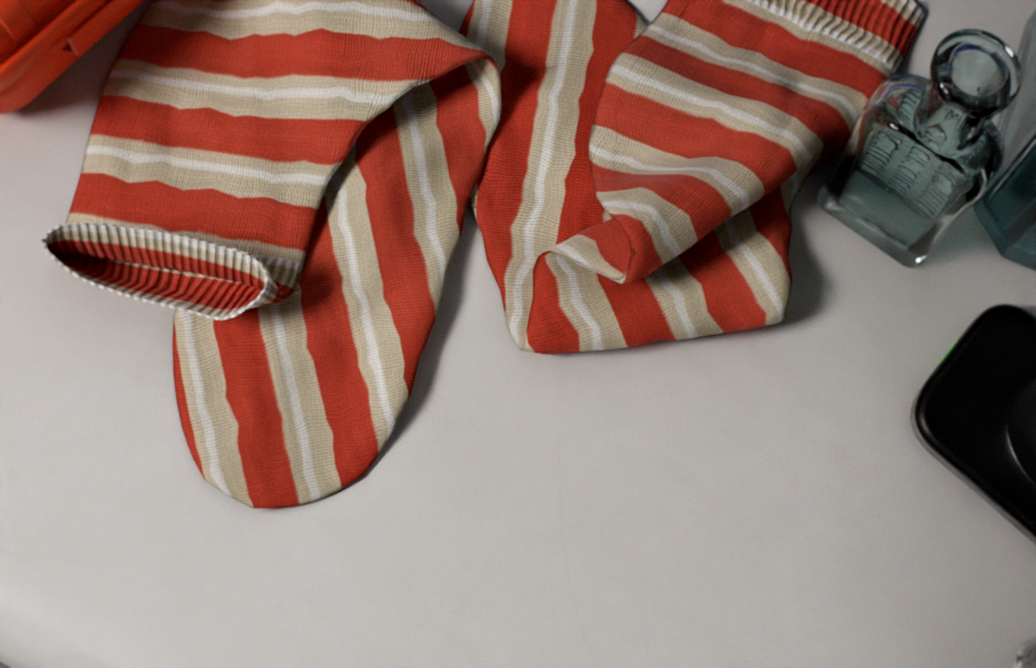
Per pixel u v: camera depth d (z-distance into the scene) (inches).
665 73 13.93
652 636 12.96
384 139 13.92
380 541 13.14
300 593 13.00
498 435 13.42
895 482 13.37
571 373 13.59
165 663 12.80
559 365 13.60
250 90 14.10
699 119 13.72
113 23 13.65
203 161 13.91
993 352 13.41
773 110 13.66
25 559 13.01
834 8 14.53
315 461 13.21
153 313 13.66
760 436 13.46
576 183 13.99
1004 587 13.12
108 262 13.67
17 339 13.56
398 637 12.91
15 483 13.20
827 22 14.44
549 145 14.08
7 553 13.02
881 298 13.84
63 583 12.96
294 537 13.13
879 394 13.59
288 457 13.18
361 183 13.78
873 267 13.93
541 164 14.03
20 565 12.99
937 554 13.20
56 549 13.04
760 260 13.48
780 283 13.36
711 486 13.33
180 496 13.20
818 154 13.82
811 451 13.43
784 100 13.75
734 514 13.27
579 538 13.18
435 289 13.53
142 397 13.44
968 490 13.36
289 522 13.16
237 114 14.05
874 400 13.58
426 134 14.01
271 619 12.93
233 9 14.36
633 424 13.47
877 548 13.20
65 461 13.26
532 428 13.44
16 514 13.12
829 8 14.53
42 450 13.28
